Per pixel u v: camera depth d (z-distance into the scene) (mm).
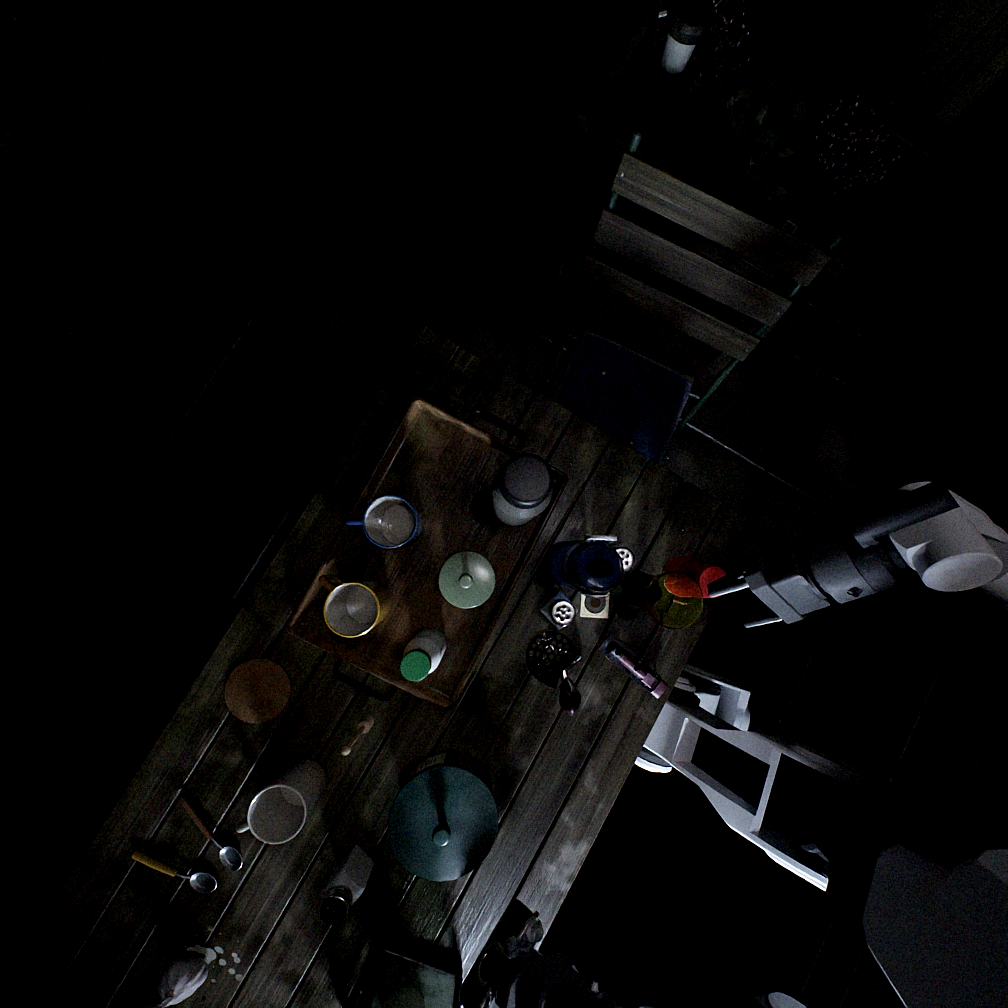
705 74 988
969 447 1673
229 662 714
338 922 611
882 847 512
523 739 744
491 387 783
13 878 1312
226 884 691
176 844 689
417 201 1566
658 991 1438
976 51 1496
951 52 1530
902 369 1674
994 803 1295
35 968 661
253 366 1478
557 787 743
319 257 1522
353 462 754
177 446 1439
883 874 490
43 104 1485
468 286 1558
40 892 1315
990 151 1776
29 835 1323
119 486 1415
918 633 1601
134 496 1421
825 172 1049
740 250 822
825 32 1671
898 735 1566
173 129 1510
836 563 530
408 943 706
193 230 1493
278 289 1507
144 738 1371
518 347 1557
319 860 704
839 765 670
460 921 715
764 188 1064
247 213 1513
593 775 749
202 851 695
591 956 1428
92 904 673
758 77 1059
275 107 1548
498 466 766
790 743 748
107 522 1404
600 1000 487
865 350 1667
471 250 1568
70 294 1446
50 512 1393
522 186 1607
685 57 858
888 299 1691
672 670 773
